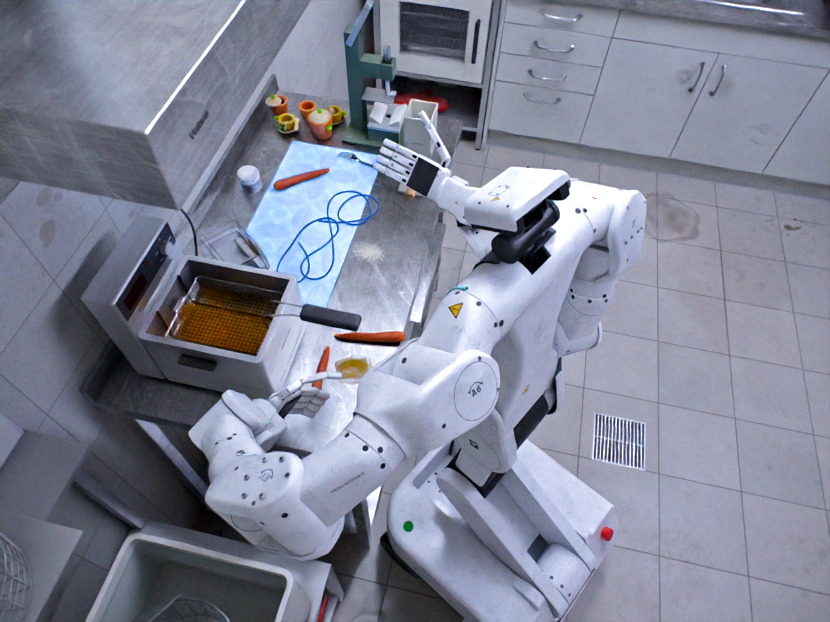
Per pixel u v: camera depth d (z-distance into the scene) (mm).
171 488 1837
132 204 1364
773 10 2377
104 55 678
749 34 2423
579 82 2755
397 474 2192
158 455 1632
